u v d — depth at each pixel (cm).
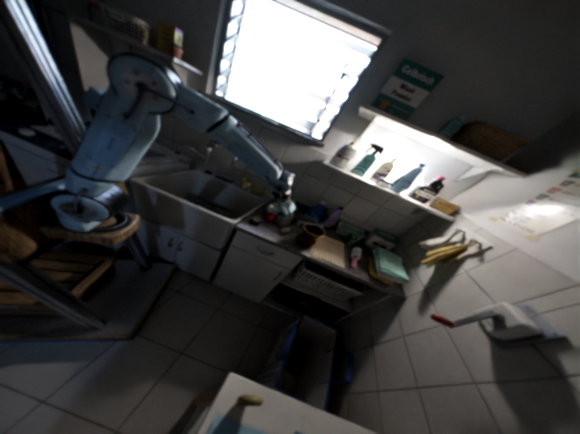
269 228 99.6
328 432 48.7
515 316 47.0
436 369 59.7
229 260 112.4
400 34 76.7
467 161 93.2
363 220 132.2
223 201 141.1
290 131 106.5
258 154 47.8
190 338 107.0
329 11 80.5
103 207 48.0
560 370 40.0
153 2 89.9
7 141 84.1
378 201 121.1
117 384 82.2
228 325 120.7
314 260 91.2
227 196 137.3
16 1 39.9
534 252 58.2
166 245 121.2
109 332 85.0
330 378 85.5
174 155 123.2
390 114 84.2
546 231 59.0
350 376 82.6
